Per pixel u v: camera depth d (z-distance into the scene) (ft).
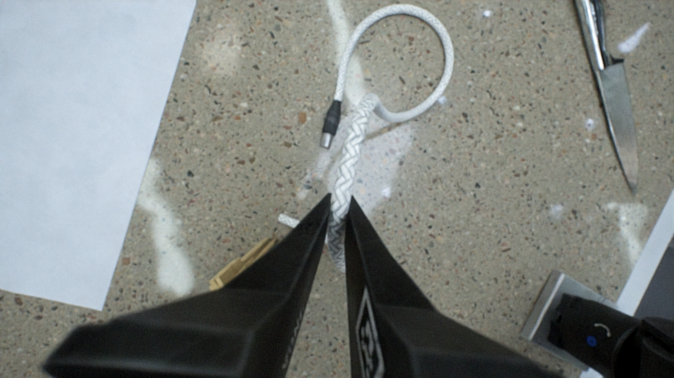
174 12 0.771
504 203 0.903
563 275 0.885
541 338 0.877
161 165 0.774
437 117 0.871
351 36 0.814
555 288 0.884
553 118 0.921
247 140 0.801
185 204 0.783
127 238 0.765
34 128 0.733
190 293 0.787
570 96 0.927
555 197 0.925
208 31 0.785
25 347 0.738
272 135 0.810
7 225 0.728
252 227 0.806
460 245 0.886
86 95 0.745
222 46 0.790
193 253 0.787
